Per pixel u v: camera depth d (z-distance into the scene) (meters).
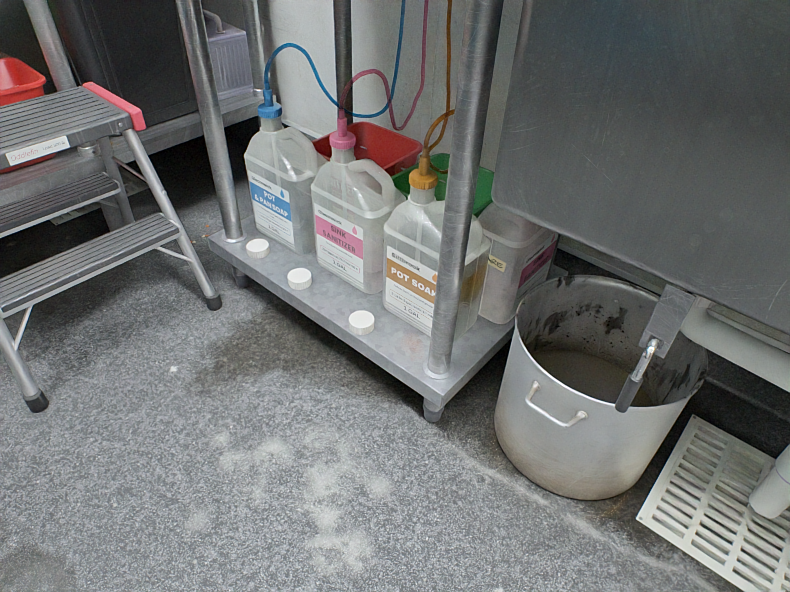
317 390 1.149
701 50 0.465
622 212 0.584
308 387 1.154
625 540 0.930
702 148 0.502
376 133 1.362
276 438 1.058
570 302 1.061
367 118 1.524
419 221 0.999
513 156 0.640
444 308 0.884
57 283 1.018
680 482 1.017
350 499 0.969
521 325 1.020
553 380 0.830
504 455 1.047
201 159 1.886
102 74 1.283
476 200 1.250
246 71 1.616
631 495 0.993
